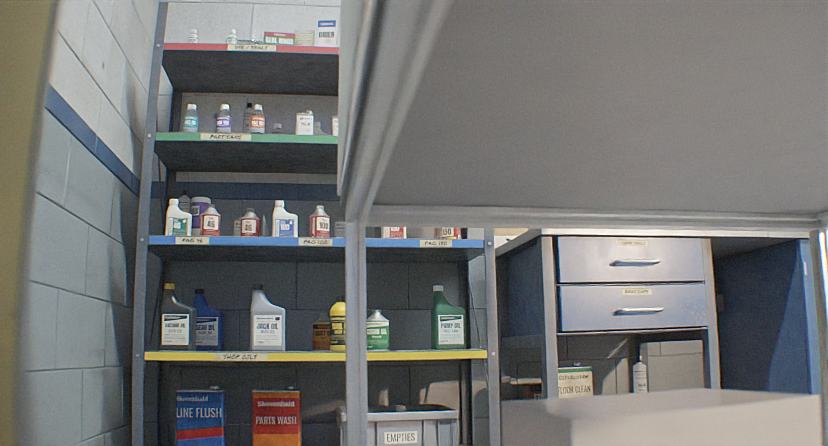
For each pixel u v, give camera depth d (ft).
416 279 8.434
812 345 7.118
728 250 8.241
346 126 2.923
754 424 2.604
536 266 7.325
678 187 3.751
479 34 1.876
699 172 3.416
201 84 8.080
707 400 2.895
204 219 7.041
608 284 6.873
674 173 3.436
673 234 7.000
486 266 7.222
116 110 6.908
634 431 2.519
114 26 6.597
